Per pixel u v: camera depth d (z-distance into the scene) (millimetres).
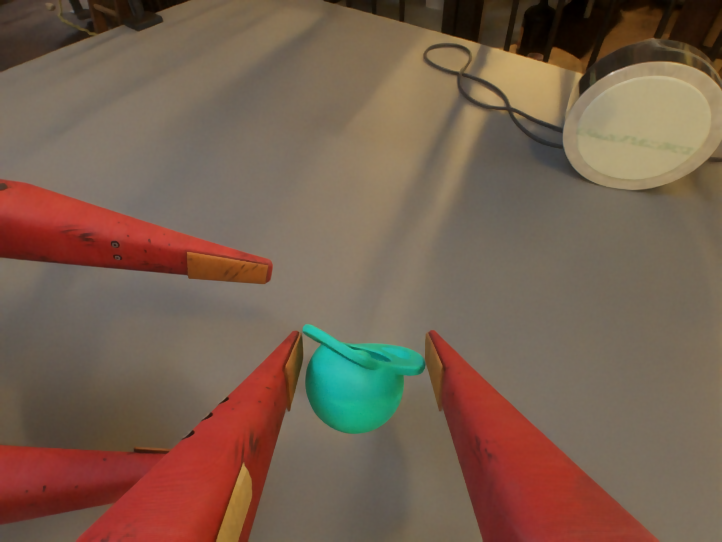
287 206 449
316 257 399
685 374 304
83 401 318
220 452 100
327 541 251
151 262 191
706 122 357
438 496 263
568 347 324
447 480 269
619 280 362
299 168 490
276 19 804
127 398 318
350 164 490
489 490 95
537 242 395
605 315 340
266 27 780
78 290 390
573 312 344
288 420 300
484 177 461
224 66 681
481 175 463
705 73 332
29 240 176
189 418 305
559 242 394
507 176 460
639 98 365
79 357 343
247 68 671
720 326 327
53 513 124
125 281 394
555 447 100
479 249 394
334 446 287
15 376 335
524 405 297
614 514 78
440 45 679
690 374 303
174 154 525
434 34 715
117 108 614
